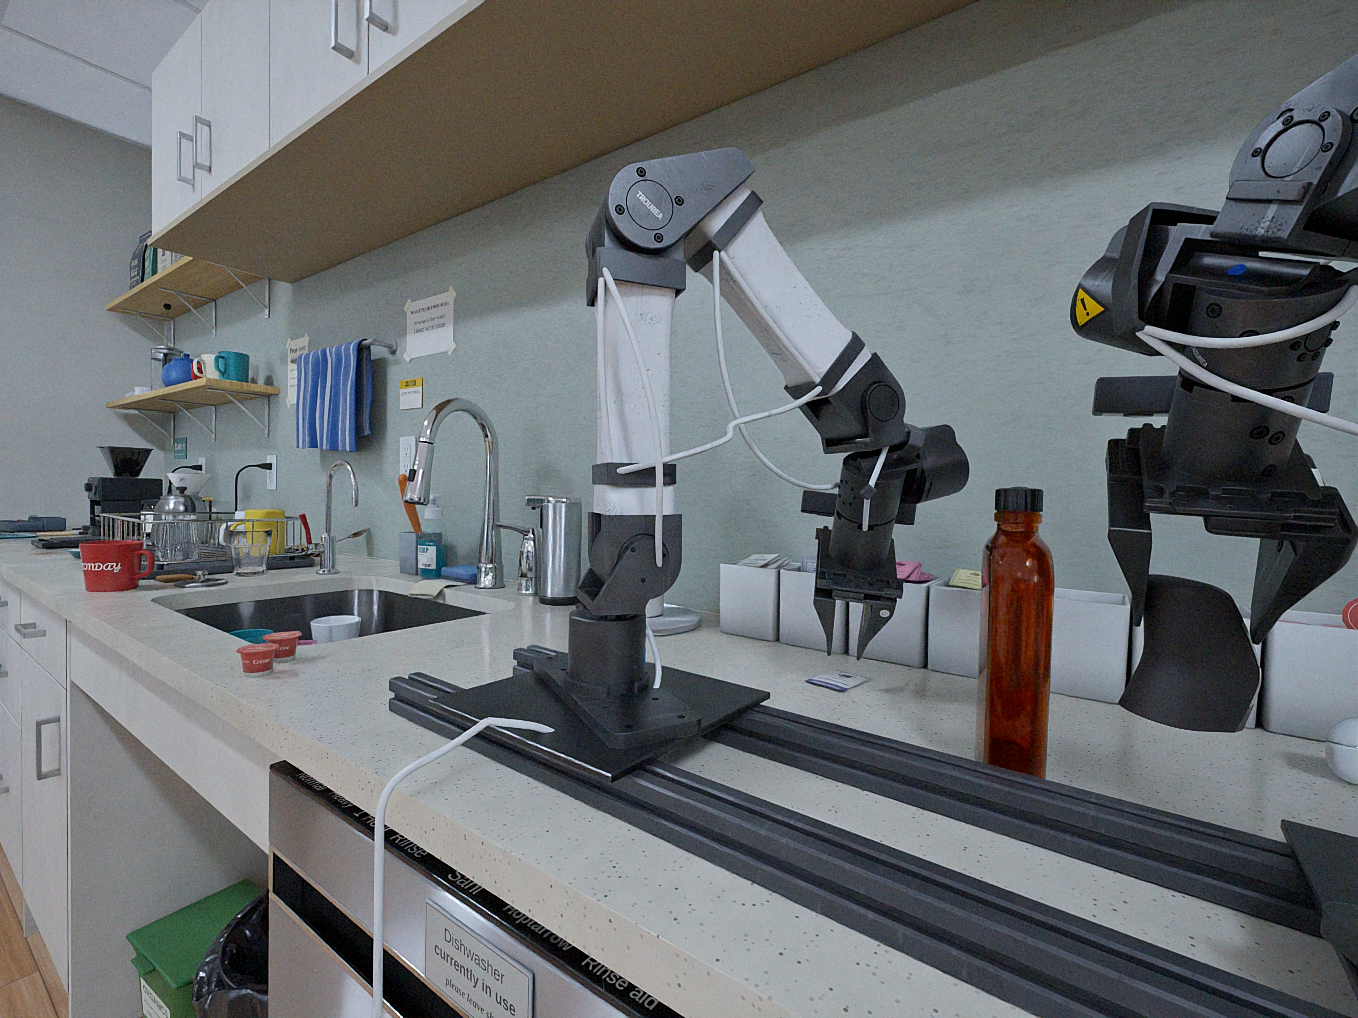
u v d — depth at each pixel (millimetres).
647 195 443
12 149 2290
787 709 573
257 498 2100
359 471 1688
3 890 1554
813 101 898
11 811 1473
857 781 420
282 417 1976
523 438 1284
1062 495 720
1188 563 654
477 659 713
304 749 487
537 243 1253
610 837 355
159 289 2180
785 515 931
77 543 1734
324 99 1053
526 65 902
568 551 1054
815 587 608
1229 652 374
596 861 332
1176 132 656
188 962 1059
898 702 600
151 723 816
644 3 782
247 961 943
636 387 468
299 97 1110
